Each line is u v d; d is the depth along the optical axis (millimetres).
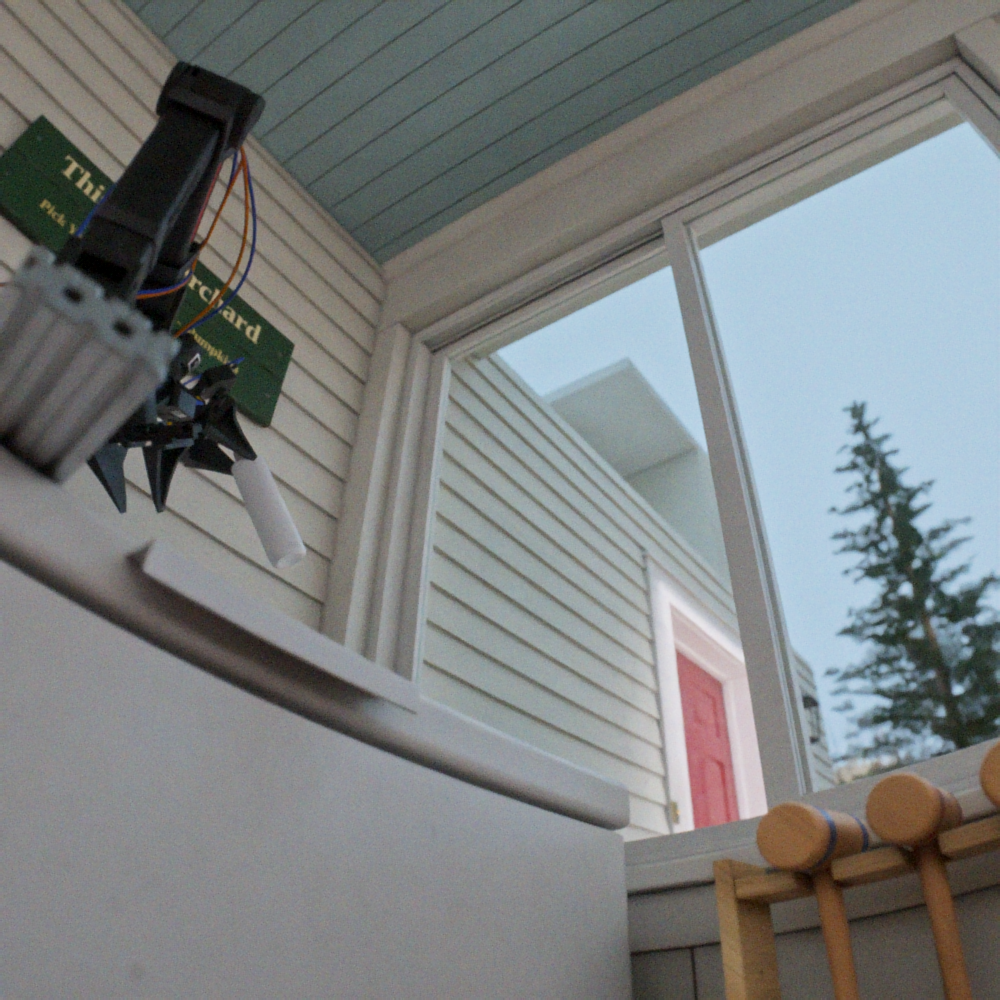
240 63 1734
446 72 1784
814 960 651
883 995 591
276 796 444
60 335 336
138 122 1517
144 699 399
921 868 534
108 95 1459
